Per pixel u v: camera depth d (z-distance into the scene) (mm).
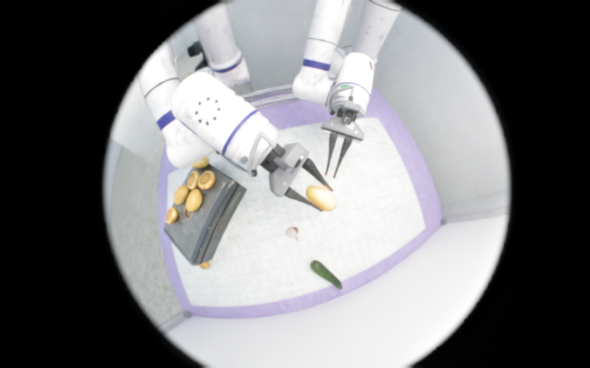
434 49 383
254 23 645
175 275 389
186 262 425
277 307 426
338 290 468
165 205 482
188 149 220
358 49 345
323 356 166
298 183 579
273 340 253
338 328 270
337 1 104
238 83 485
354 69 226
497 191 324
